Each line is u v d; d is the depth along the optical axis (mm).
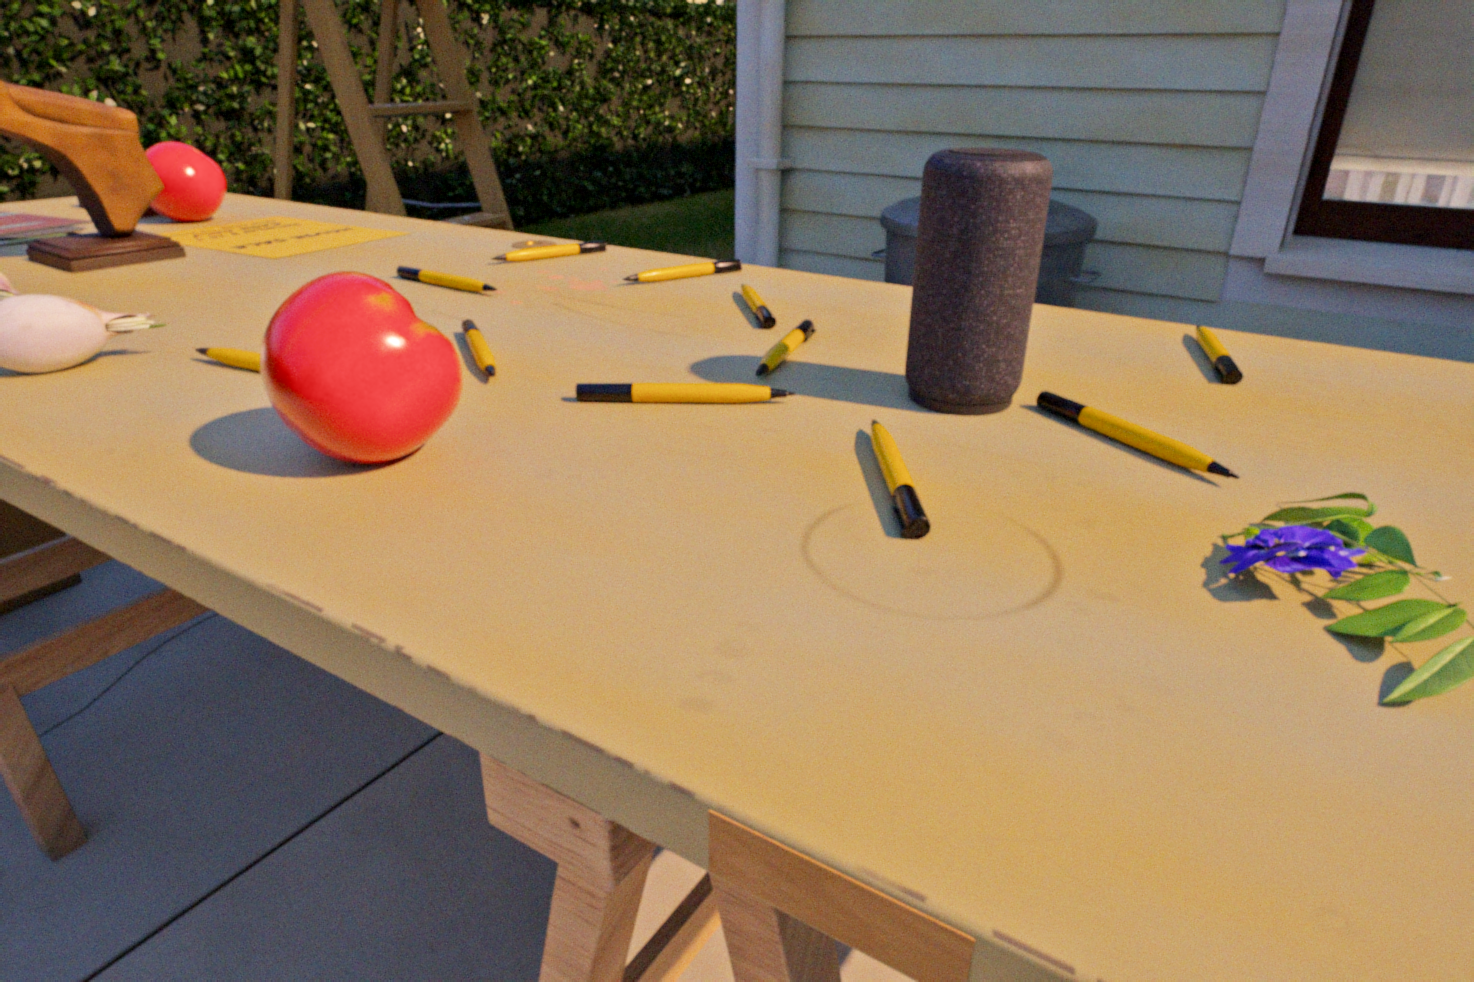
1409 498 519
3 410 623
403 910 1164
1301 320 2137
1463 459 572
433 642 380
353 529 471
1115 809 299
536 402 649
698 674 362
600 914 521
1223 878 274
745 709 343
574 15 5894
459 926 1143
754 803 300
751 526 479
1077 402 620
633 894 549
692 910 837
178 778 1373
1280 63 1974
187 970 1084
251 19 4248
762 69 2536
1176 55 2086
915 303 628
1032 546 462
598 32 6135
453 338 797
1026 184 567
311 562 440
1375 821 295
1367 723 340
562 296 943
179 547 457
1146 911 263
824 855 282
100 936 1125
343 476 531
